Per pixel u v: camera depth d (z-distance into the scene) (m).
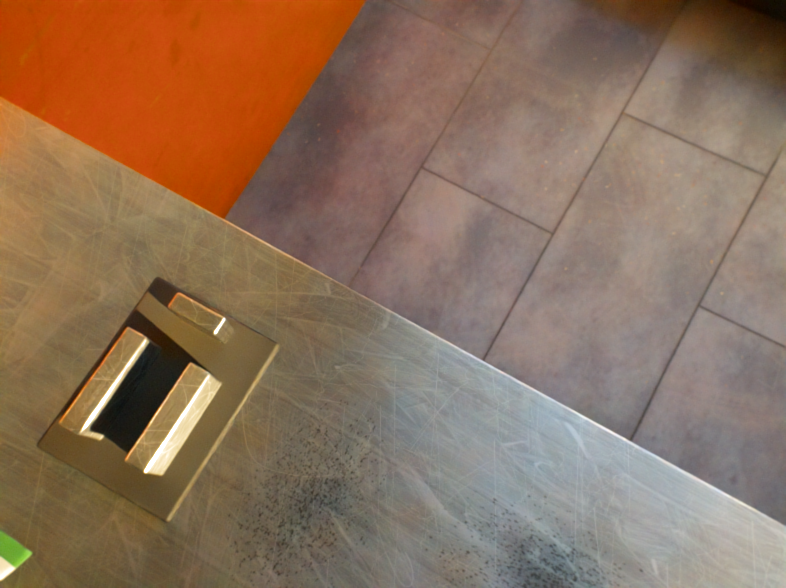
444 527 0.551
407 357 0.584
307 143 1.624
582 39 1.677
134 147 1.159
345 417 0.573
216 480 0.562
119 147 1.125
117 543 0.552
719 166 1.595
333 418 0.573
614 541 0.548
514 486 0.558
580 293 1.530
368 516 0.554
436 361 0.583
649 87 1.644
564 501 0.555
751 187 1.582
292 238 1.569
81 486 0.563
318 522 0.553
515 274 1.542
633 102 1.636
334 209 1.584
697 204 1.575
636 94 1.641
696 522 0.551
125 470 0.557
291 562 0.547
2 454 0.570
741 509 0.553
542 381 1.484
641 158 1.603
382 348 0.586
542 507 0.554
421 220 1.575
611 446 0.565
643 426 1.460
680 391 1.476
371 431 0.570
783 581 0.541
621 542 0.548
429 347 0.586
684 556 0.545
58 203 0.621
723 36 1.671
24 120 0.640
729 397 1.473
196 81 1.226
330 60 1.674
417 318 1.521
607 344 1.502
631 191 1.584
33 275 0.605
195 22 1.148
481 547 0.548
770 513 1.419
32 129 0.637
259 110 1.483
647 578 0.542
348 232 1.571
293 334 0.590
